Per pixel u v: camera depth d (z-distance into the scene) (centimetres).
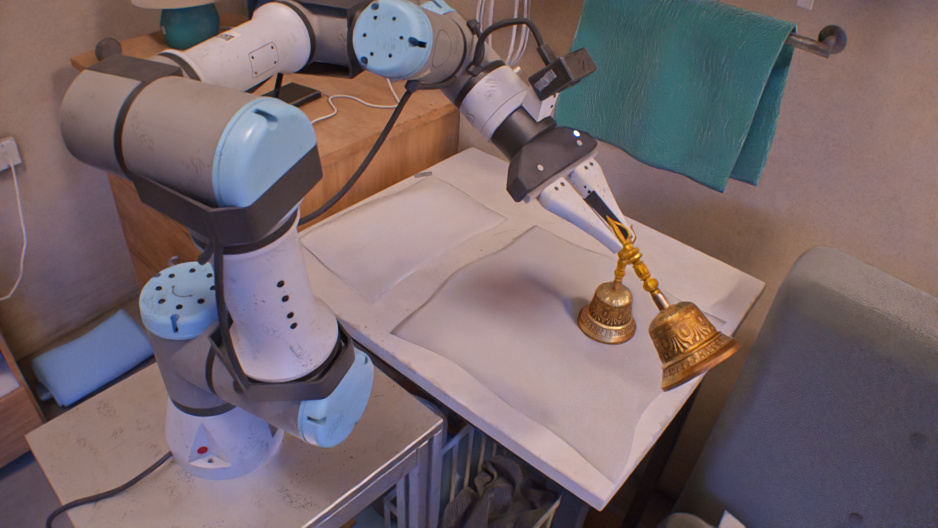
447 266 93.9
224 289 43.4
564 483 67.4
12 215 151.3
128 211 151.8
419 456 71.8
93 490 60.3
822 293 74.0
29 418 135.4
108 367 162.2
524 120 57.1
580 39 89.0
